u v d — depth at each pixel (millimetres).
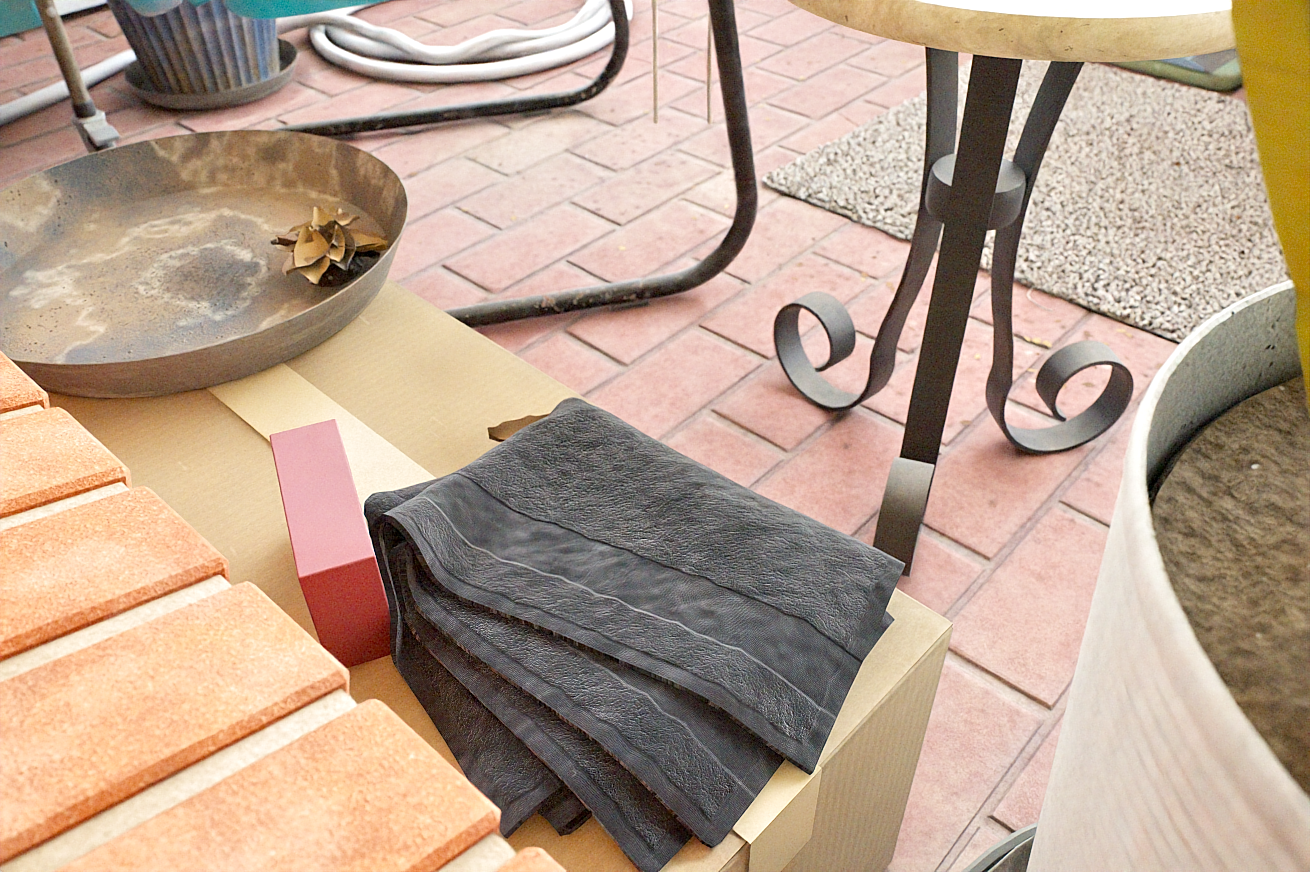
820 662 498
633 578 526
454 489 550
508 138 1552
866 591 526
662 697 475
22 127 1605
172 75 1623
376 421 671
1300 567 308
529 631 505
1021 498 955
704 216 1363
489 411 677
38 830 267
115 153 881
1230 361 362
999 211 793
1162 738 261
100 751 289
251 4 943
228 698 312
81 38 1896
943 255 820
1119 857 295
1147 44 564
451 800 292
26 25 1323
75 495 392
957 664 818
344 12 1939
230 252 828
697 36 1862
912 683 528
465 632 506
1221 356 356
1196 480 338
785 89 1679
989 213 786
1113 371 985
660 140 1539
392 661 525
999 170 759
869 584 529
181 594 354
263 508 611
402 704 506
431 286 1243
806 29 1880
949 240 811
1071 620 846
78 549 359
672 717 469
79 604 336
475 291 1233
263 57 1670
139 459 646
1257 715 271
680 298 1215
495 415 674
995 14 568
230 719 305
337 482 523
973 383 1086
